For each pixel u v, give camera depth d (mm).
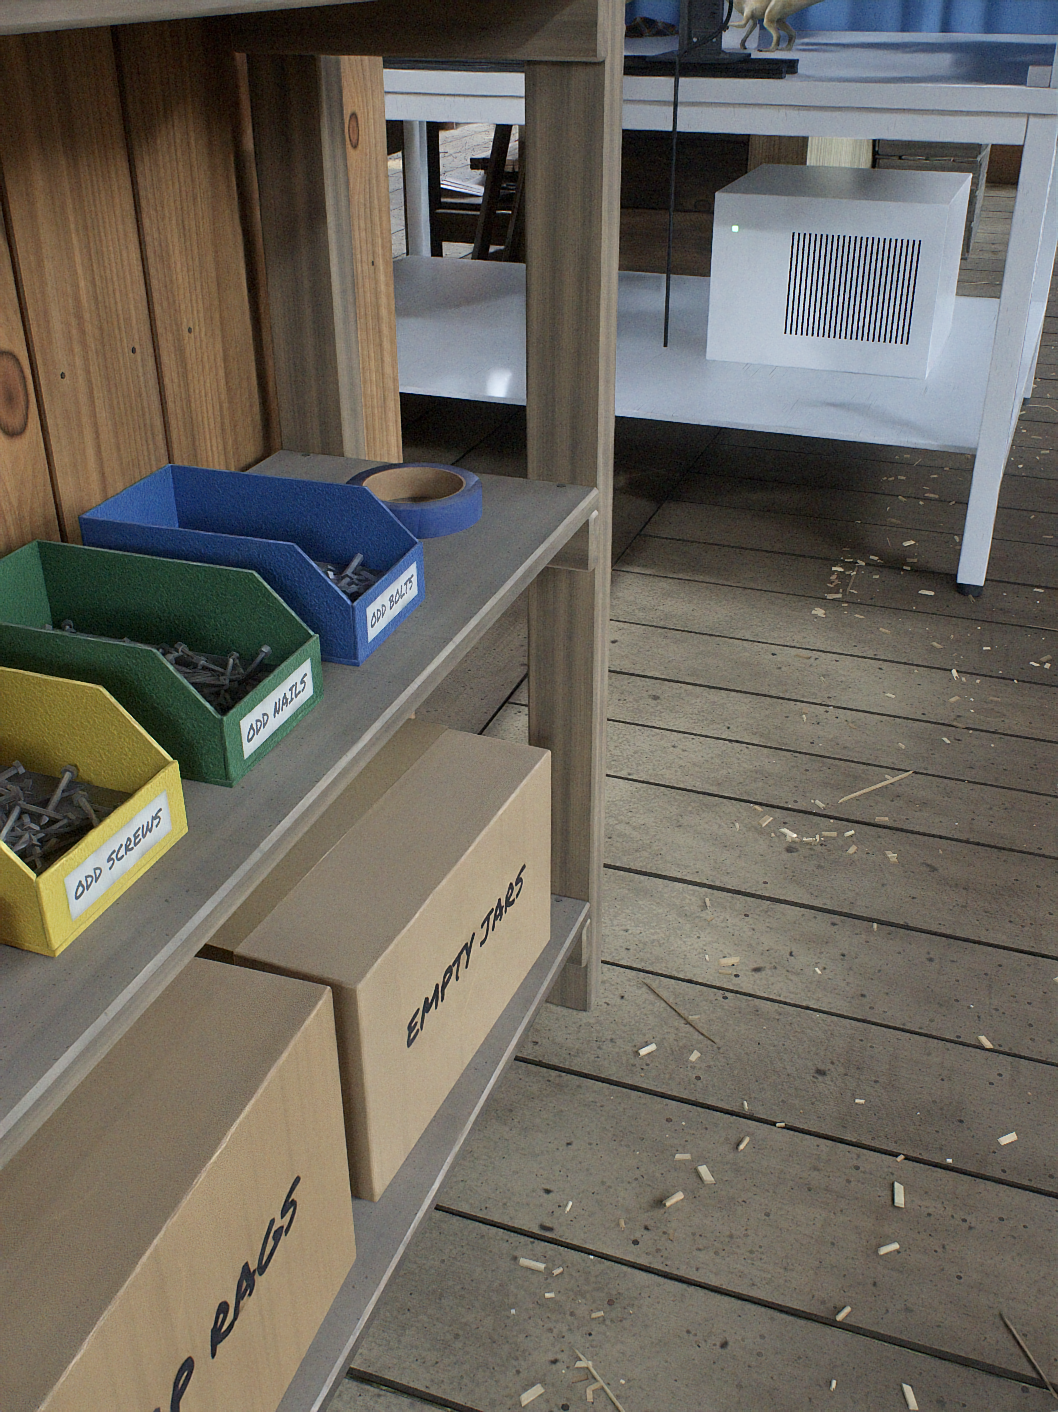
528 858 1171
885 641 2120
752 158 3513
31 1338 637
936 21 2932
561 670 1217
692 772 1791
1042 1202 1182
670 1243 1147
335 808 1095
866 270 2476
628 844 1649
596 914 1349
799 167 2769
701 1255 1136
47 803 682
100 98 948
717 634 2145
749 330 2599
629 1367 1047
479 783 1127
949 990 1419
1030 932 1500
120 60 962
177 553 852
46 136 904
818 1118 1266
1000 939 1490
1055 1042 1352
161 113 1013
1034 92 1900
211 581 799
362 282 1350
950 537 2481
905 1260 1131
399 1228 987
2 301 891
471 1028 1120
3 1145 523
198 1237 726
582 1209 1178
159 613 823
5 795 675
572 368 1087
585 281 1052
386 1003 955
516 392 2469
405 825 1075
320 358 1159
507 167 4533
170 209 1042
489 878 1094
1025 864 1610
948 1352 1058
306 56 1047
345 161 1108
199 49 1044
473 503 1043
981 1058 1333
